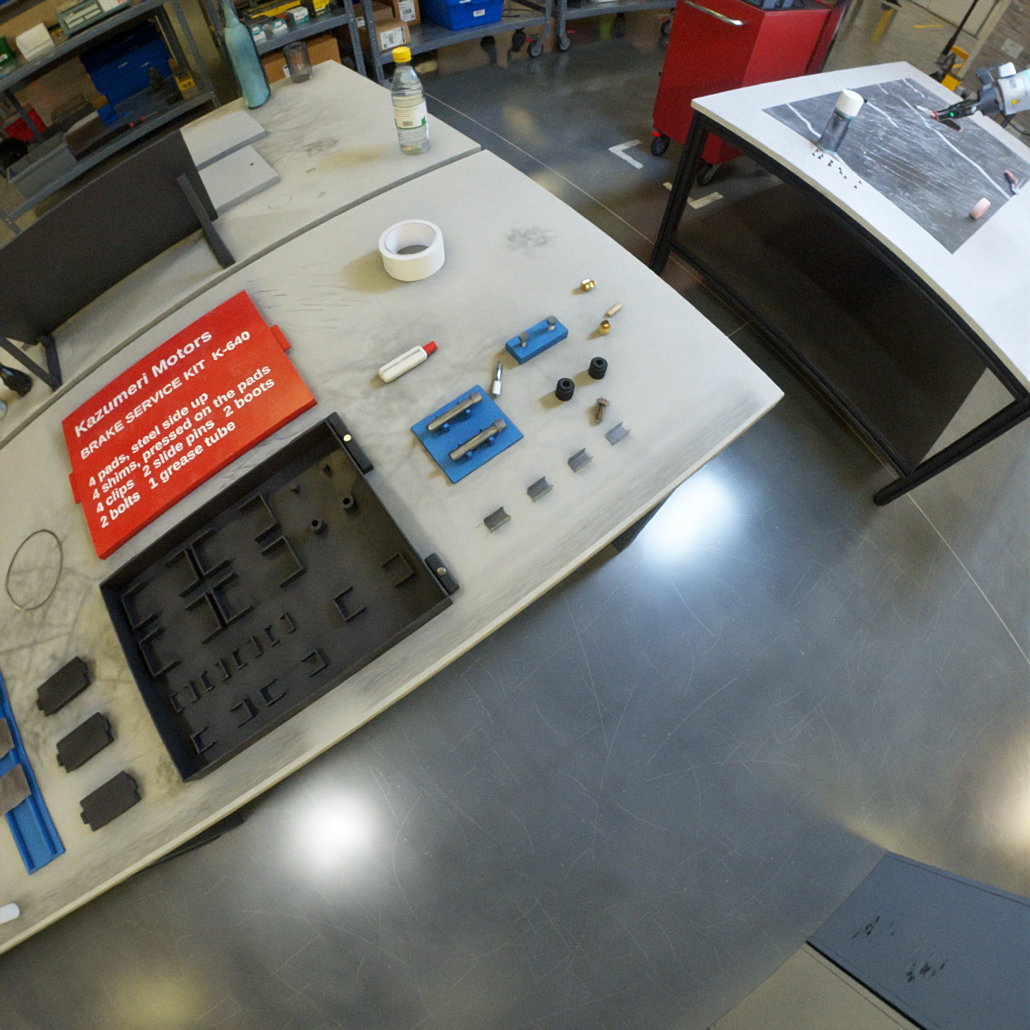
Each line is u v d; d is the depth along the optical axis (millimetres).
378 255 767
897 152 1131
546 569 583
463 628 561
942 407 1381
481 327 706
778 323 1487
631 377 673
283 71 1940
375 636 556
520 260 755
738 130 1120
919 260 940
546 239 773
